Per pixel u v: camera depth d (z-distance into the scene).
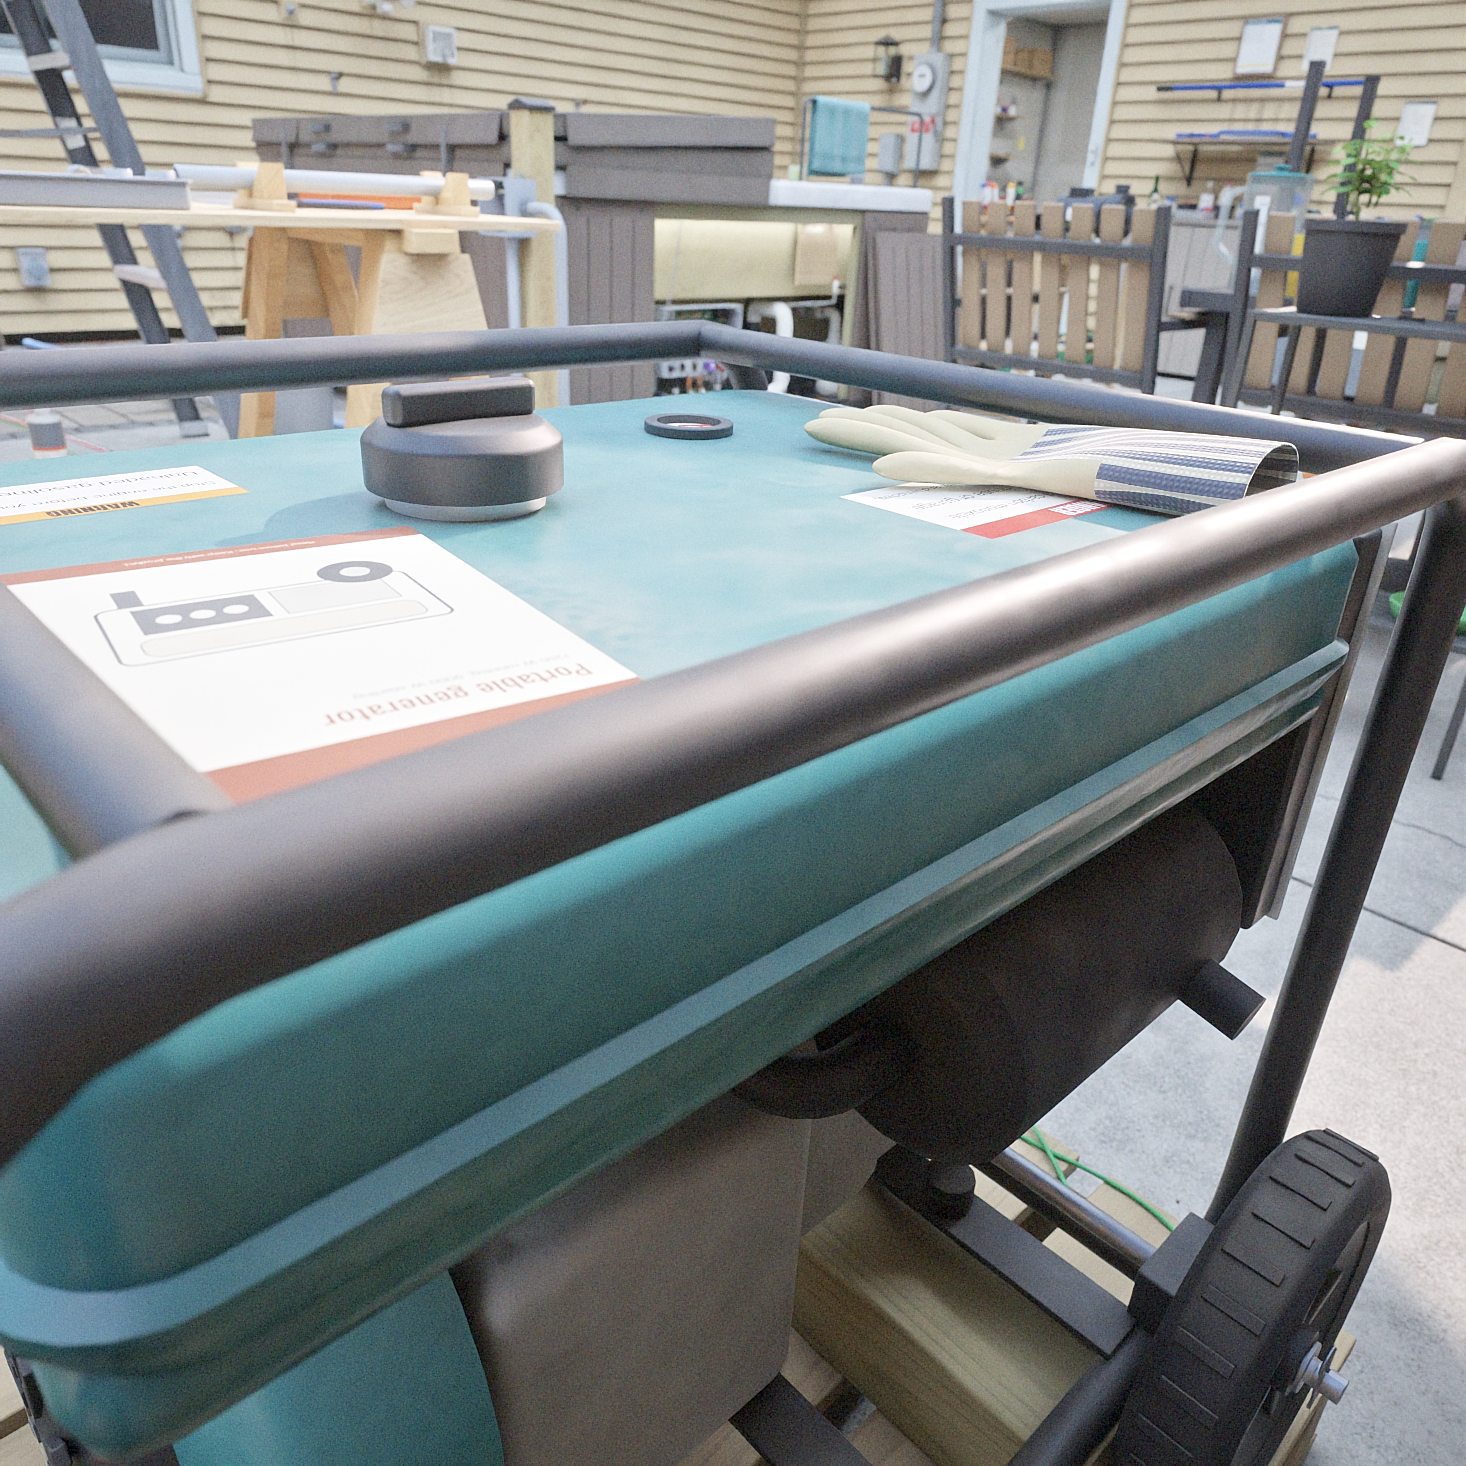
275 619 0.340
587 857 0.256
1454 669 2.456
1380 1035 1.331
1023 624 0.273
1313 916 0.653
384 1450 0.395
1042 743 0.383
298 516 0.455
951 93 7.720
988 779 0.365
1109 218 2.426
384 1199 0.235
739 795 0.286
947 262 2.742
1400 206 6.008
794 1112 0.460
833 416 0.637
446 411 0.461
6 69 5.339
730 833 0.283
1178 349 6.527
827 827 0.311
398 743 0.269
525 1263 0.444
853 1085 0.461
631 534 0.454
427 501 0.448
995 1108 0.459
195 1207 0.210
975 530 0.481
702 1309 0.529
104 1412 0.217
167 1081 0.198
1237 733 0.504
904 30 7.852
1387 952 1.484
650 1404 0.526
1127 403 0.595
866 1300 0.737
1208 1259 0.601
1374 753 0.603
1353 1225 0.608
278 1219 0.224
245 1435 0.380
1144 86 6.793
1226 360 2.373
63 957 0.142
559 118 3.515
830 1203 0.621
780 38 8.346
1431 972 1.449
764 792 0.292
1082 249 2.476
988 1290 0.747
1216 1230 0.614
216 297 6.319
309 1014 0.214
